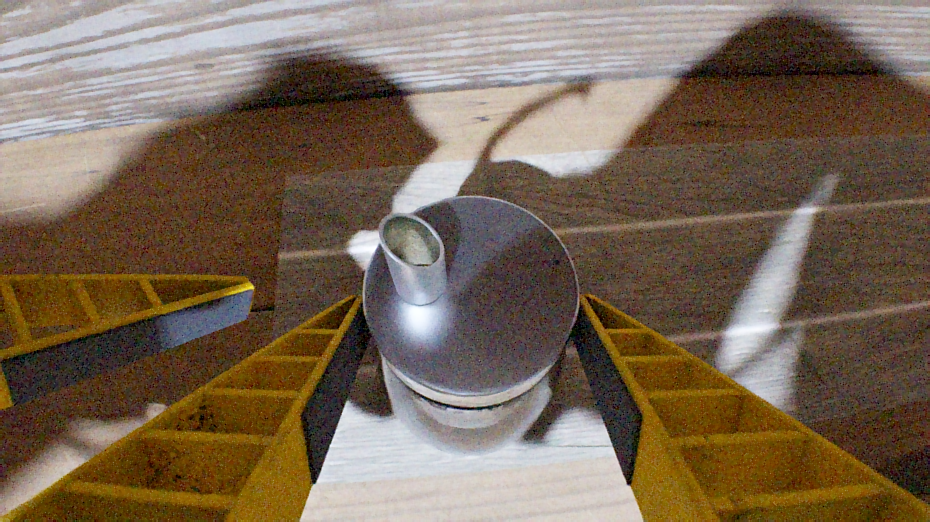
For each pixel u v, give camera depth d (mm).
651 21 287
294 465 87
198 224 279
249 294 139
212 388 99
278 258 267
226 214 282
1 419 227
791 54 316
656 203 279
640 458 90
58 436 224
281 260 266
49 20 242
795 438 79
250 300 141
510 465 218
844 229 269
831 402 225
